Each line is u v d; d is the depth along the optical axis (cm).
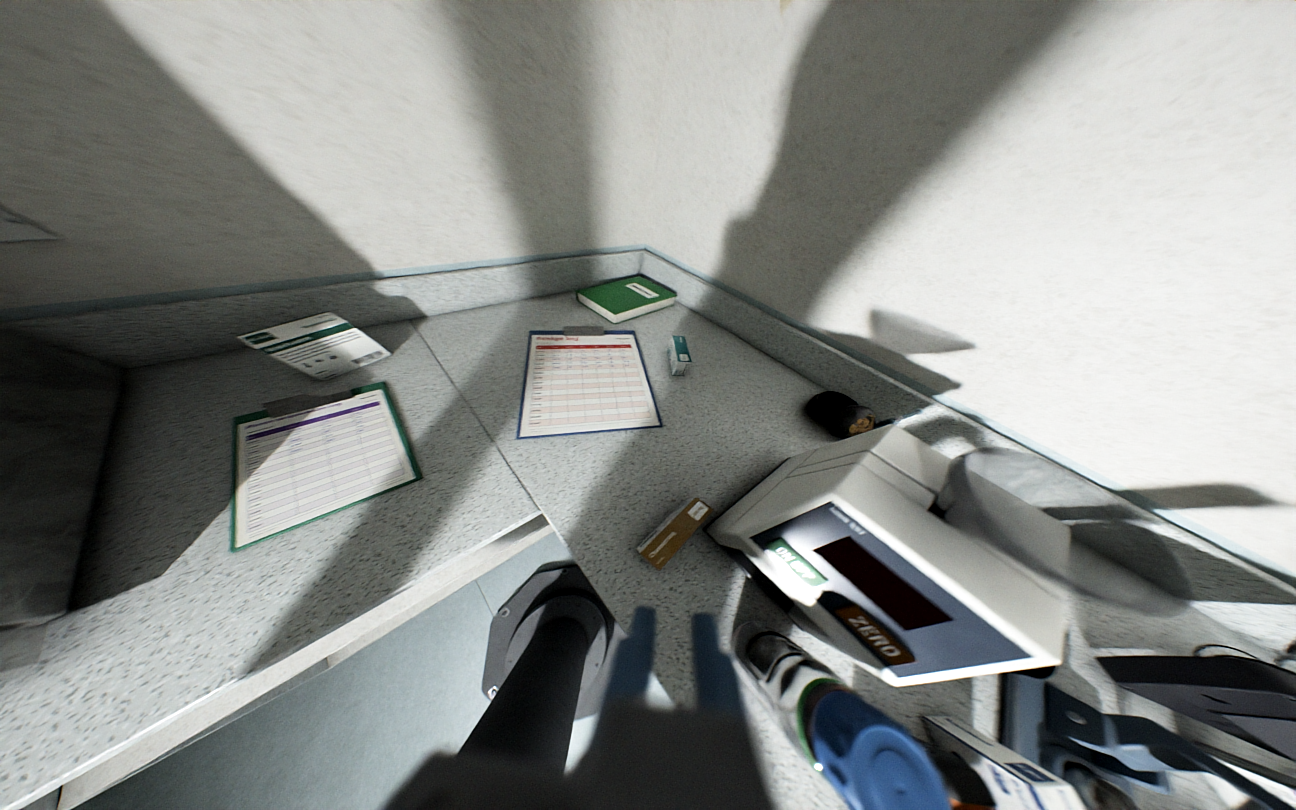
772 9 29.7
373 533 26.1
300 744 62.6
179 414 31.4
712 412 43.0
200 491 26.5
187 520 24.9
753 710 21.5
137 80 22.3
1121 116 20.4
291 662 42.5
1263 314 20.9
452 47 29.0
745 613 25.8
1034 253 26.7
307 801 58.0
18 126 21.4
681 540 25.1
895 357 41.2
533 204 45.8
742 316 54.9
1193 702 22.4
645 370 47.2
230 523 25.2
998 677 25.0
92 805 54.7
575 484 32.1
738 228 47.1
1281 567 27.1
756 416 43.7
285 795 58.1
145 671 18.9
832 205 35.9
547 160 41.8
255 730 63.1
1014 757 18.8
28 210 24.2
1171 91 18.8
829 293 42.6
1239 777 16.7
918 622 16.1
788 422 43.7
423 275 44.3
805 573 18.9
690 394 45.1
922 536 17.0
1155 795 21.3
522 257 52.5
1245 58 16.9
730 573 27.9
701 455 37.2
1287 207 18.4
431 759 5.2
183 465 27.9
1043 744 21.6
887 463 21.0
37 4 18.7
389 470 29.9
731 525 24.8
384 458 30.7
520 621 75.5
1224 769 17.2
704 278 59.3
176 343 34.8
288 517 25.7
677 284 63.3
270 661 20.0
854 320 42.3
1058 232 25.1
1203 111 18.5
